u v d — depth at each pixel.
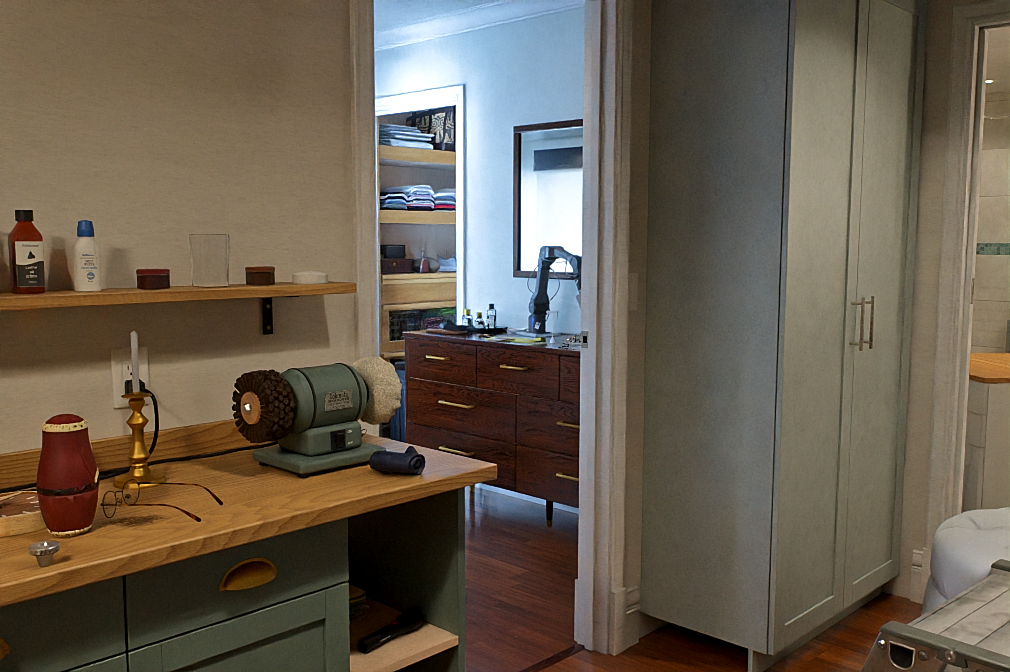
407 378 4.602
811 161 2.730
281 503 1.553
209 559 1.461
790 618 2.864
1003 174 6.065
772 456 2.730
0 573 1.227
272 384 1.686
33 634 1.278
